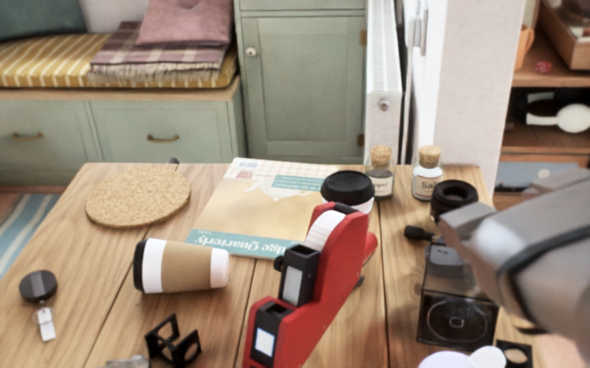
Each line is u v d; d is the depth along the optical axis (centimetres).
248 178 92.4
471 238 29.6
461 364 54.9
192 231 81.6
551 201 28.6
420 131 114.3
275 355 57.3
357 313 68.1
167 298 71.6
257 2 201.5
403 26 173.7
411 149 134.3
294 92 218.9
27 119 220.4
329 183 71.7
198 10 215.6
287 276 59.7
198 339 63.1
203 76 201.6
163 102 210.2
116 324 68.4
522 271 25.2
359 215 62.7
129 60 205.5
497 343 58.3
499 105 89.0
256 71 215.3
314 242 60.5
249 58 212.9
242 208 85.7
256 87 218.8
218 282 69.9
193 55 208.6
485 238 28.4
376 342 64.3
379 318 67.2
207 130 214.0
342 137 226.7
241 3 202.4
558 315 24.1
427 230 80.2
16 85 214.3
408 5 155.8
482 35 83.6
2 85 215.0
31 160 230.5
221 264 69.6
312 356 63.1
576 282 23.1
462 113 90.4
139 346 65.4
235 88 211.2
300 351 60.1
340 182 71.7
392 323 66.5
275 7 201.8
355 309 68.6
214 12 214.6
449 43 84.8
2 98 215.4
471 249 28.9
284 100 221.1
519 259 25.2
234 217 83.9
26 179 239.0
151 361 63.6
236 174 93.5
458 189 79.6
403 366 61.5
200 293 72.0
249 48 208.0
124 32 231.8
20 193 233.3
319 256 59.7
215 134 214.5
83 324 68.6
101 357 64.4
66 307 71.1
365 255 67.3
